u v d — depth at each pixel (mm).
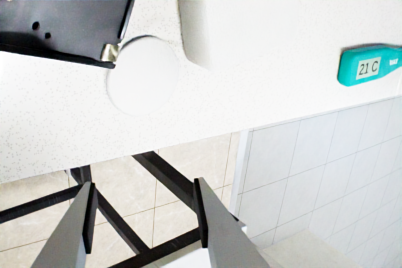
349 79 424
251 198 1957
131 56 275
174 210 1676
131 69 278
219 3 268
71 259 131
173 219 1693
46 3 180
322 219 2496
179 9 284
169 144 331
